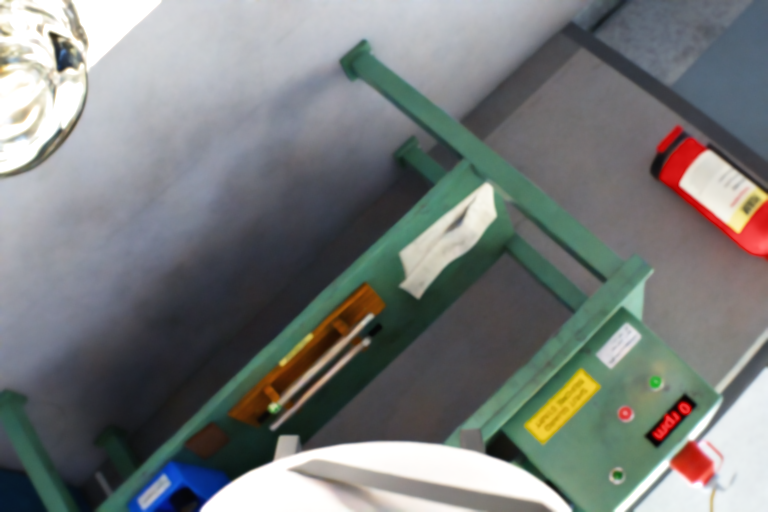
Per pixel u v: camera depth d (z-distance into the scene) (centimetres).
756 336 178.5
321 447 200.9
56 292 160.4
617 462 131.5
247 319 219.8
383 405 200.5
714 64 223.3
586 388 138.2
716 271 187.7
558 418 137.7
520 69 226.5
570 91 219.2
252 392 157.1
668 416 131.8
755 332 179.0
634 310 155.6
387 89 168.4
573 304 184.7
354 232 221.8
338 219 217.3
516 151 217.0
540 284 200.5
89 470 214.9
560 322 195.2
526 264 192.0
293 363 159.7
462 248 174.7
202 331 208.5
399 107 169.0
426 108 163.6
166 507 166.8
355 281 156.8
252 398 157.9
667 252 193.5
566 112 217.1
